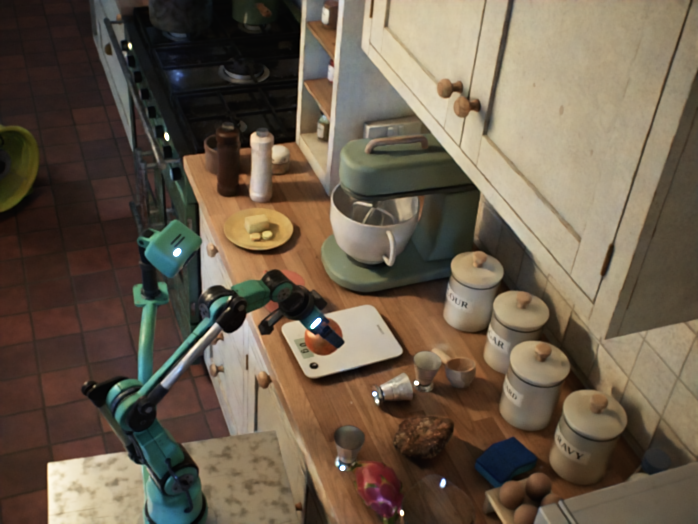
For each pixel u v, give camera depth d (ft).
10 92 14.678
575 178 4.093
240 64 9.592
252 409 7.628
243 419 8.089
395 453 5.585
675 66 3.327
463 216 6.729
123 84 12.496
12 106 14.335
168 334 10.541
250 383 7.529
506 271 6.974
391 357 6.166
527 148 4.439
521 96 4.413
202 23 9.985
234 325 4.422
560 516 4.239
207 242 8.354
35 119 14.078
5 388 9.701
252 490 5.710
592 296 4.071
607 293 3.959
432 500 5.329
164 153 8.690
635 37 3.551
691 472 4.499
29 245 11.634
